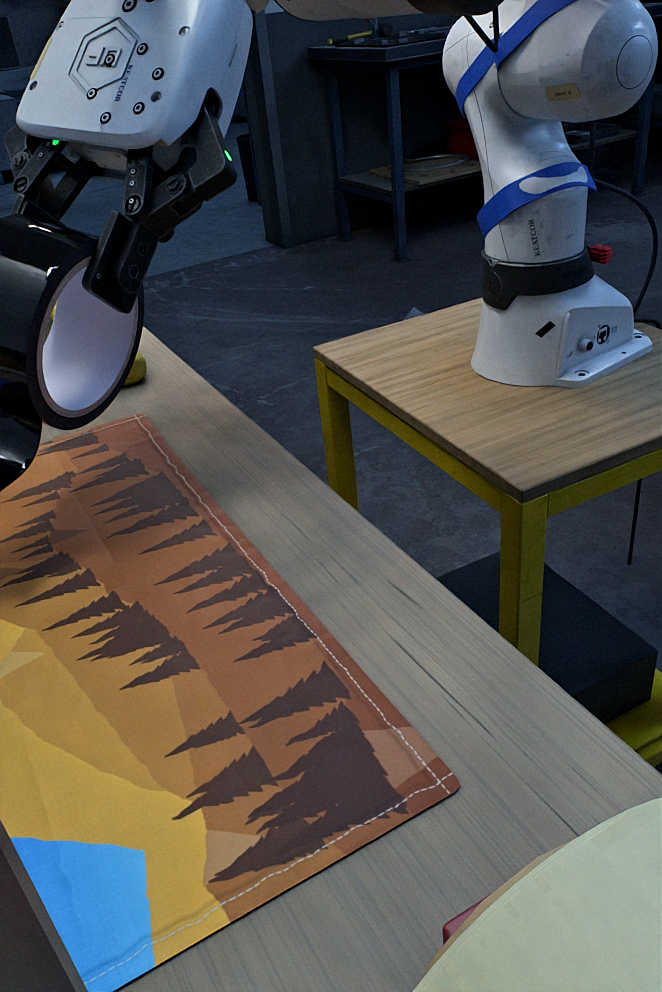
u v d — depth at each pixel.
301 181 3.876
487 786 0.279
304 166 3.851
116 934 0.246
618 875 0.115
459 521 1.888
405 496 2.001
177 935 0.245
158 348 0.659
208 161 0.380
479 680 0.320
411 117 4.015
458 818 0.270
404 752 0.293
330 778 0.287
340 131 3.737
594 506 1.885
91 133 0.385
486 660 0.329
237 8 0.395
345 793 0.281
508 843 0.260
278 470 0.475
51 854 0.272
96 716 0.323
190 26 0.376
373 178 3.735
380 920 0.243
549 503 0.789
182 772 0.296
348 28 3.670
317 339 2.932
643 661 1.140
